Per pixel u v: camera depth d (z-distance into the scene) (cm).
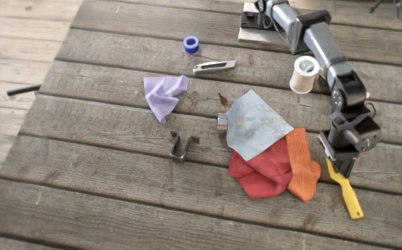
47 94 123.5
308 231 97.7
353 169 105.4
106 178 107.8
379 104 115.3
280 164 105.5
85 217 102.5
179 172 107.6
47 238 100.2
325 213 99.7
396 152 107.3
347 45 127.3
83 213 103.1
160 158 110.1
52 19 265.0
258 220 99.7
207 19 136.5
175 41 132.0
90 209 103.5
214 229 99.1
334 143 94.3
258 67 124.6
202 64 124.3
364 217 98.7
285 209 100.8
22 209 104.5
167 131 114.4
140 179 107.1
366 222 98.1
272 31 130.4
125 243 98.5
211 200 103.1
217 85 121.9
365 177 104.1
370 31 129.8
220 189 104.5
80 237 99.9
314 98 117.6
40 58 247.9
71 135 115.4
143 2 142.4
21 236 100.8
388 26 130.5
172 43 131.6
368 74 121.0
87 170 109.3
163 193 104.7
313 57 125.5
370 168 105.3
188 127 114.7
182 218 101.0
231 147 109.3
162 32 134.4
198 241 97.8
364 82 119.6
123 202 104.0
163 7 140.6
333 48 89.8
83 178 108.2
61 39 255.1
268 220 99.6
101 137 114.5
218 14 137.4
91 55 130.8
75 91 123.5
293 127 112.9
